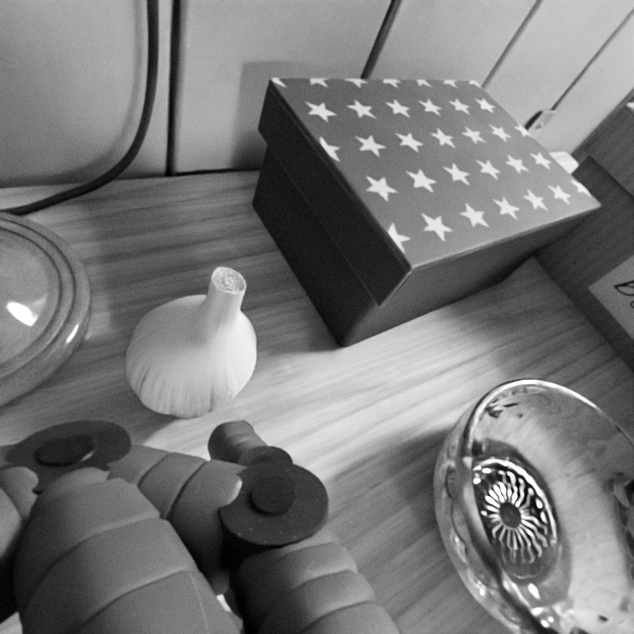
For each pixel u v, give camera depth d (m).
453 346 0.257
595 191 0.289
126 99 0.215
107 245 0.218
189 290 0.220
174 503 0.060
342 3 0.223
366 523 0.184
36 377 0.163
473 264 0.204
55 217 0.218
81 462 0.064
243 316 0.165
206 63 0.218
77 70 0.194
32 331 0.170
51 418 0.167
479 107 0.265
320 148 0.187
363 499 0.189
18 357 0.163
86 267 0.208
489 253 0.202
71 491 0.058
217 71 0.224
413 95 0.244
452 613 0.175
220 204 0.260
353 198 0.178
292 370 0.213
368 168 0.188
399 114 0.225
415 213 0.181
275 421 0.196
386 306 0.202
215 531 0.057
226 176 0.275
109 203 0.233
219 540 0.057
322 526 0.057
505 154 0.240
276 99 0.203
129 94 0.214
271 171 0.235
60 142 0.219
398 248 0.165
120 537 0.052
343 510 0.184
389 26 0.249
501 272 0.275
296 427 0.198
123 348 0.192
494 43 0.298
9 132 0.203
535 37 0.312
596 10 0.317
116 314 0.199
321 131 0.192
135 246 0.224
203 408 0.160
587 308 0.314
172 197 0.251
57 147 0.220
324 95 0.211
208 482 0.062
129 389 0.183
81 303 0.184
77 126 0.216
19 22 0.170
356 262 0.188
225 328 0.152
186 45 0.206
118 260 0.216
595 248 0.298
